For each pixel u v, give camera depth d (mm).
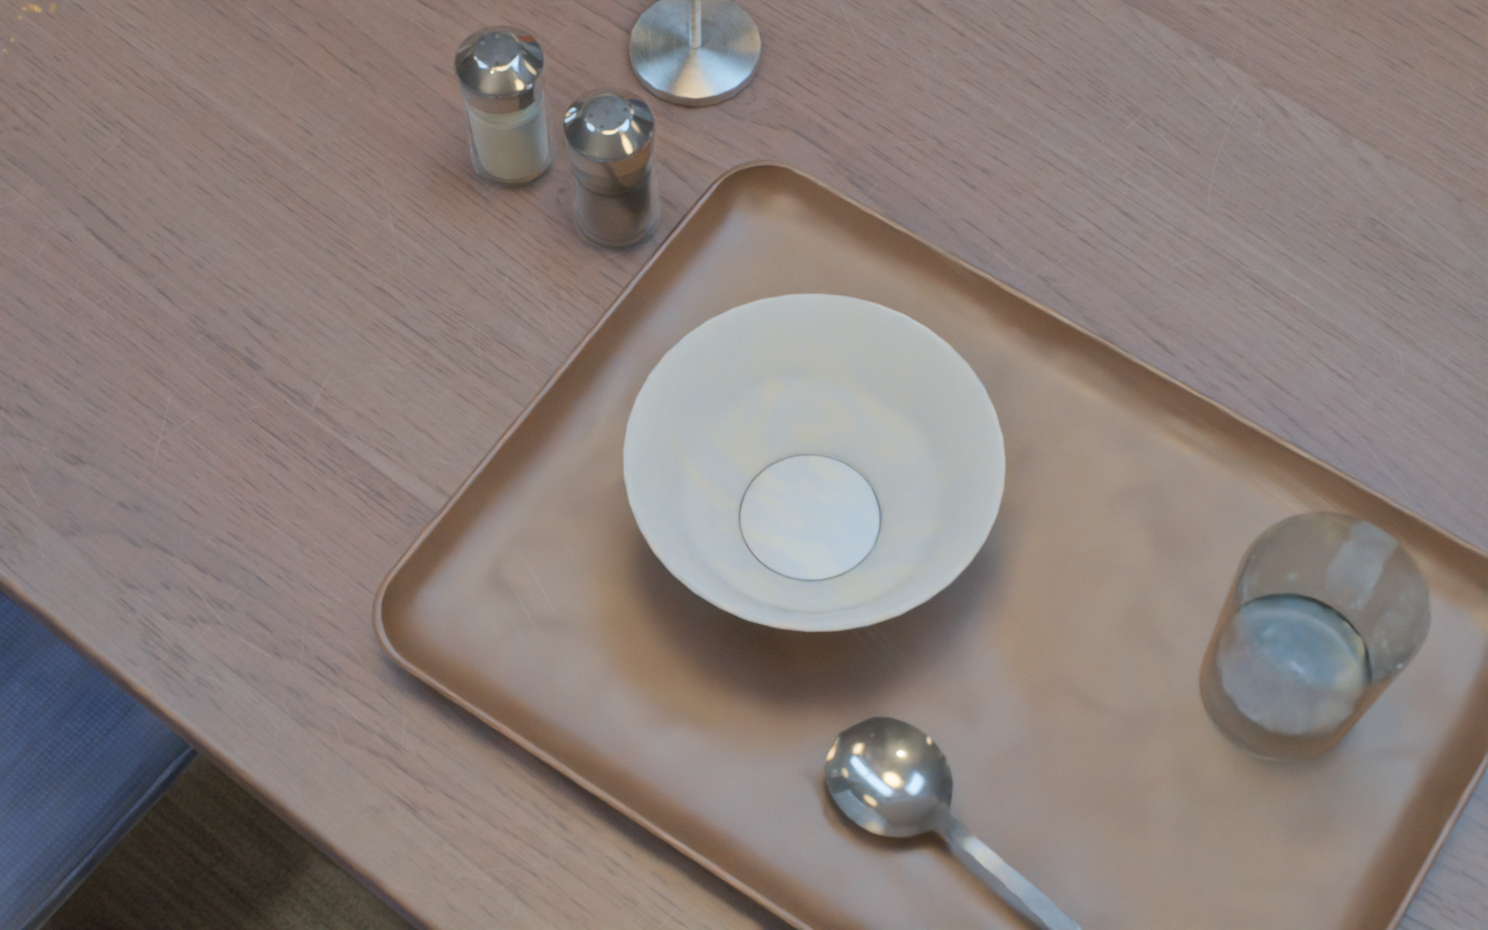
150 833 1678
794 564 955
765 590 932
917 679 940
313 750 930
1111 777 921
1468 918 899
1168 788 919
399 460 991
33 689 1229
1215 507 976
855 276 1029
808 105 1078
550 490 979
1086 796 917
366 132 1071
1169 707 934
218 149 1066
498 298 1029
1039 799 916
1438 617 953
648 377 929
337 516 979
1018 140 1069
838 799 906
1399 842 905
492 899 902
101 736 1221
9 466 990
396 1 1106
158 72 1086
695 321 1018
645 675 940
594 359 999
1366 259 1040
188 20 1100
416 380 1010
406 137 1069
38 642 1241
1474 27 1100
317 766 927
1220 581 960
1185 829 911
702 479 954
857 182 1058
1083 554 966
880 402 964
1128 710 934
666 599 956
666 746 926
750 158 1064
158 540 974
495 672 941
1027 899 883
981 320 1016
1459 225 1048
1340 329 1023
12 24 1099
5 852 1192
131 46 1093
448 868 908
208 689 943
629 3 1106
